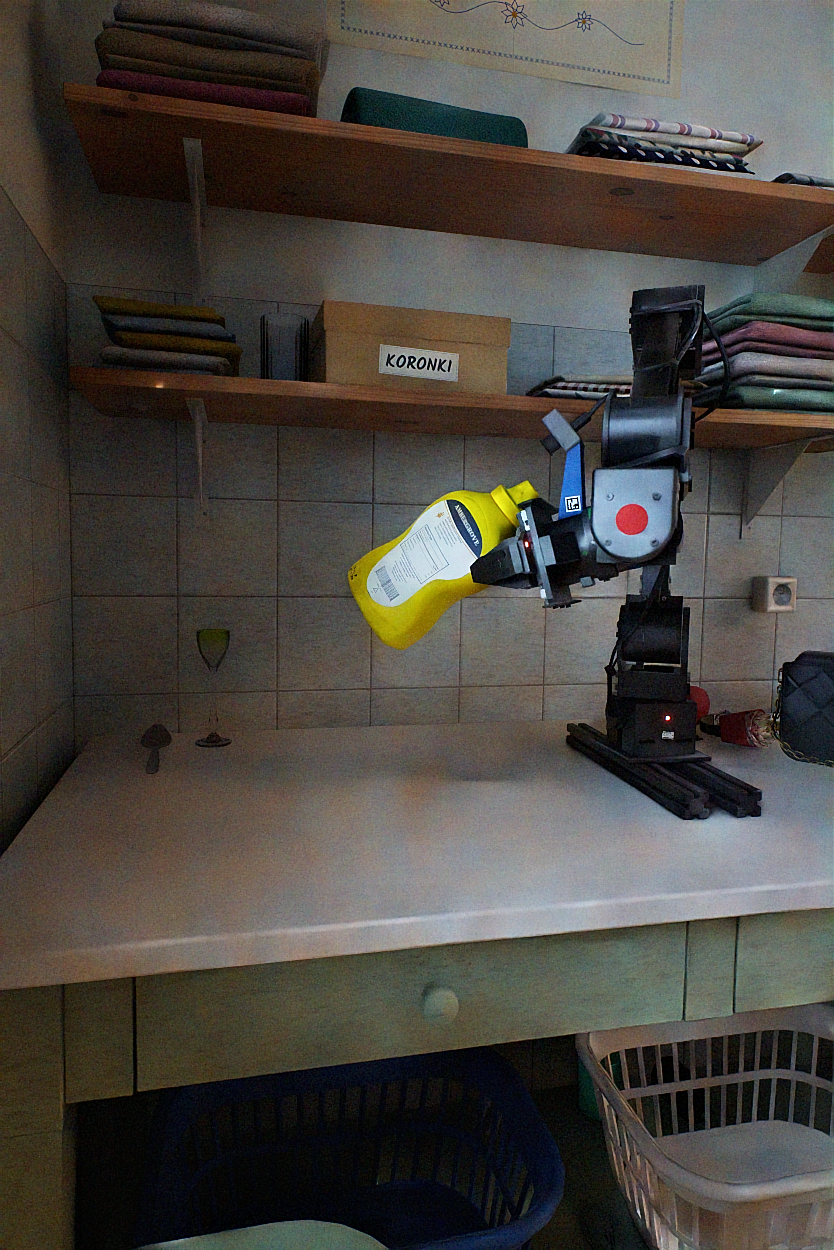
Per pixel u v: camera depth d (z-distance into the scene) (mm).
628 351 1370
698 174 1105
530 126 1299
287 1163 1203
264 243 1220
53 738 1083
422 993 669
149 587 1223
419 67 1251
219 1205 1126
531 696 1382
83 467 1187
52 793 919
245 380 990
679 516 627
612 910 661
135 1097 1183
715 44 1360
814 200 1149
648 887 688
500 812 878
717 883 699
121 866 713
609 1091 1051
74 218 1158
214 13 968
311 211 1208
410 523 1308
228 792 933
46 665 1043
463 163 1051
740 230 1253
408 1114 1311
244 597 1256
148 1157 925
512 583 679
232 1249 284
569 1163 1213
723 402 1236
